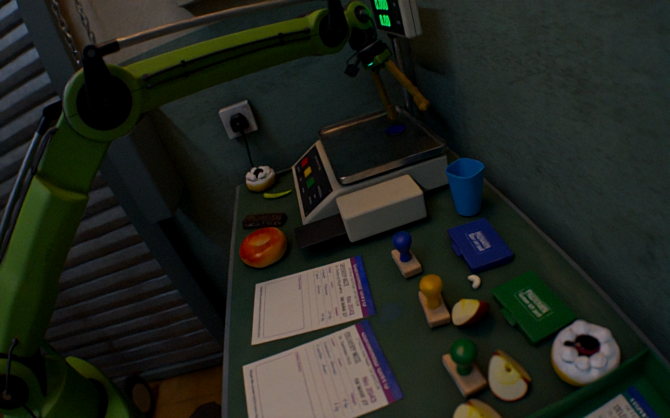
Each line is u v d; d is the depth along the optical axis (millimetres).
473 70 703
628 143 372
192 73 559
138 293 1218
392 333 534
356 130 950
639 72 317
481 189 674
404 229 727
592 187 467
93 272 1138
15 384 437
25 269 450
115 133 501
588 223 499
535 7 445
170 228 1144
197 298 1243
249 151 1039
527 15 470
